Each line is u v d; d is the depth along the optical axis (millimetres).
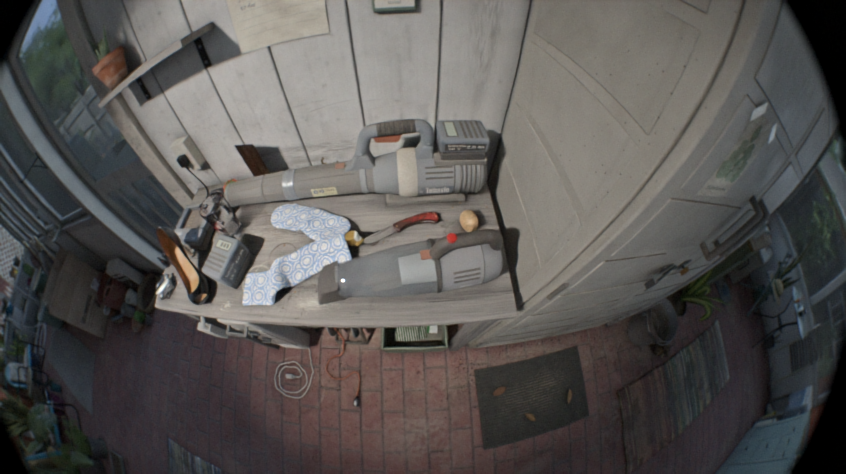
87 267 963
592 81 244
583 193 314
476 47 430
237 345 1185
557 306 523
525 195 518
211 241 600
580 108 285
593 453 816
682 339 1045
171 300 503
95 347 980
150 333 1156
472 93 533
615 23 159
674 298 1042
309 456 904
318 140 635
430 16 373
